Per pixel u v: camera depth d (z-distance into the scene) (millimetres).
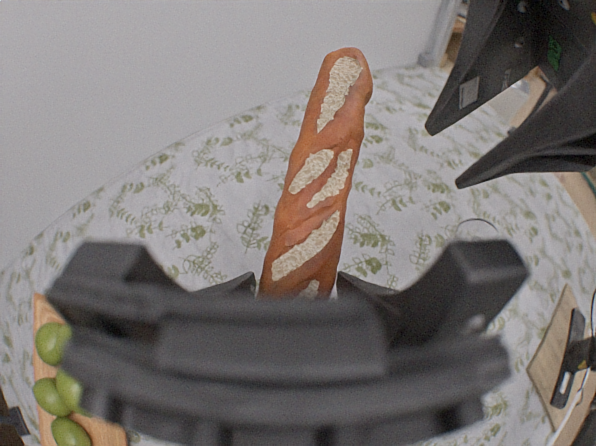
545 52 56
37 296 248
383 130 461
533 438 178
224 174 397
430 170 420
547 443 157
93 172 351
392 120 478
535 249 352
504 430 205
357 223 364
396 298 69
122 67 261
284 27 361
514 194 410
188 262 328
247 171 401
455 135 475
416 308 57
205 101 401
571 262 338
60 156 282
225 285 106
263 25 339
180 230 350
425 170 419
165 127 390
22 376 198
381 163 420
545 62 61
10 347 216
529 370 240
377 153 430
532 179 439
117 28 209
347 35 440
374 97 513
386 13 427
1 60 96
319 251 138
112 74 258
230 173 398
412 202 385
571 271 328
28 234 309
